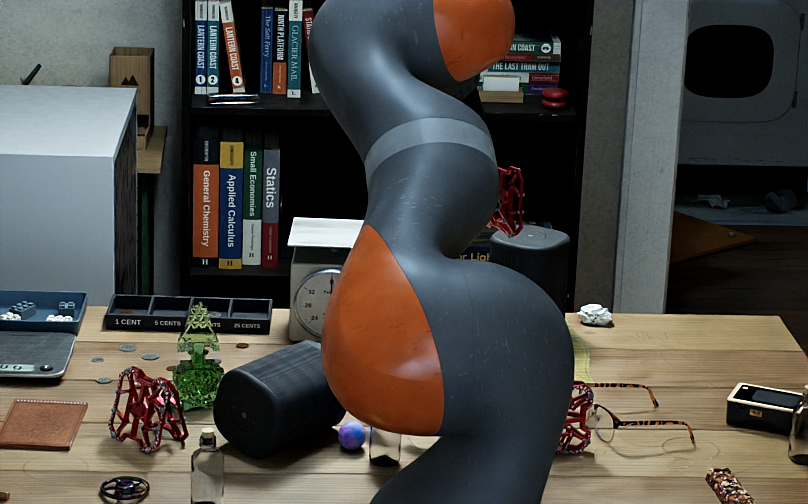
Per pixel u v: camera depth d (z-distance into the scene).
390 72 2.189
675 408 2.844
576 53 4.193
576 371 2.960
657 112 4.493
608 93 4.495
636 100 4.483
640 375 2.957
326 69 2.228
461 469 2.023
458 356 1.946
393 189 2.080
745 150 6.381
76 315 3.111
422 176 2.078
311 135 4.447
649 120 4.498
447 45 2.226
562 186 4.351
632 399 2.870
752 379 2.956
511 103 4.231
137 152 4.220
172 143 4.487
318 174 4.474
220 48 4.381
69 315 3.097
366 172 2.159
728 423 2.793
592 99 4.498
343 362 1.970
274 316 3.141
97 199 3.548
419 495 2.037
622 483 2.605
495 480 2.006
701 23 6.215
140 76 4.276
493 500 2.007
